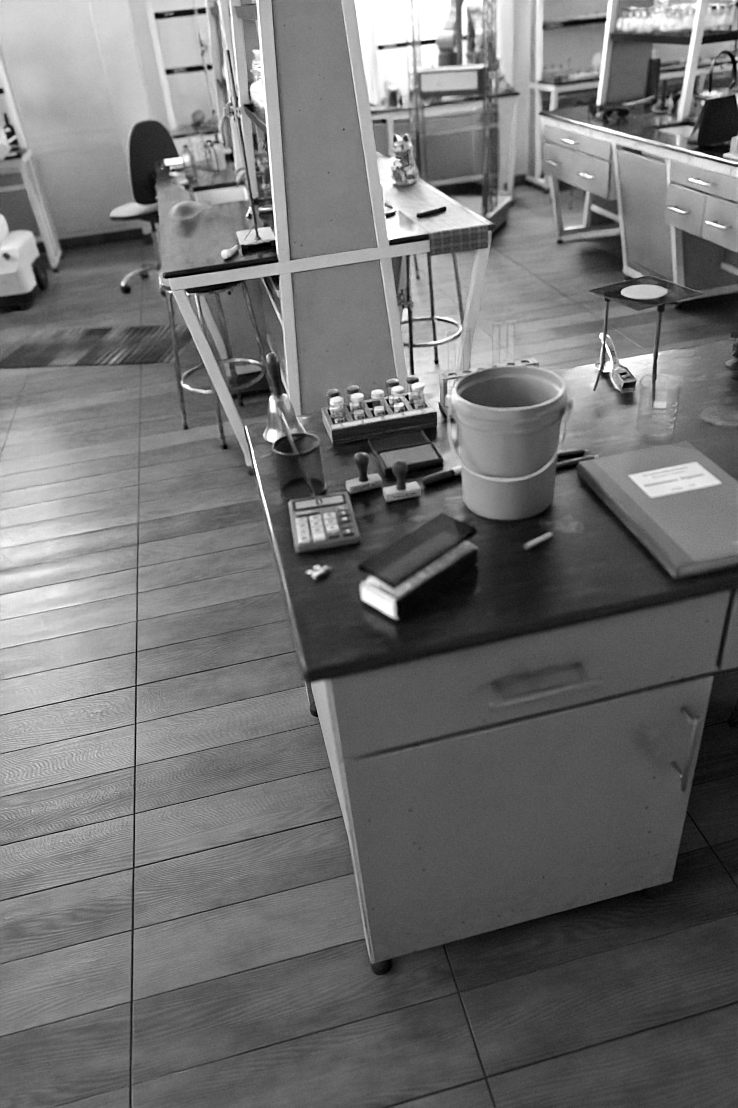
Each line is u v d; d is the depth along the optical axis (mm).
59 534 2996
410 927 1461
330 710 1153
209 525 2957
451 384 3802
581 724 1265
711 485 1321
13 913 1734
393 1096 1387
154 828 1883
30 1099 1432
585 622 1148
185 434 3604
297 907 1690
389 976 1556
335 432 1589
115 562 2811
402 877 1375
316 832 1837
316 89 2569
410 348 3237
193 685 2269
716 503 1277
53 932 1690
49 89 6078
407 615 1150
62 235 6624
